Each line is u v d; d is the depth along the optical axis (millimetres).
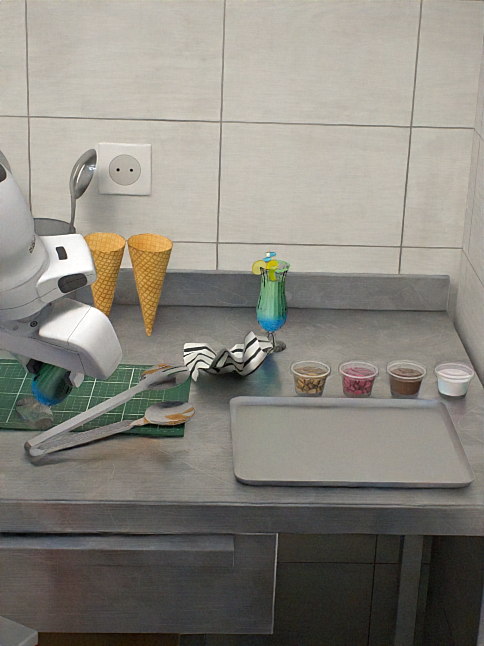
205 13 2086
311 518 1659
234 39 2102
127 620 1711
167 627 1717
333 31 2103
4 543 1632
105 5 2075
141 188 2179
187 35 2097
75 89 2122
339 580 2475
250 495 1660
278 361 2038
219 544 1648
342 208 2211
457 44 2118
